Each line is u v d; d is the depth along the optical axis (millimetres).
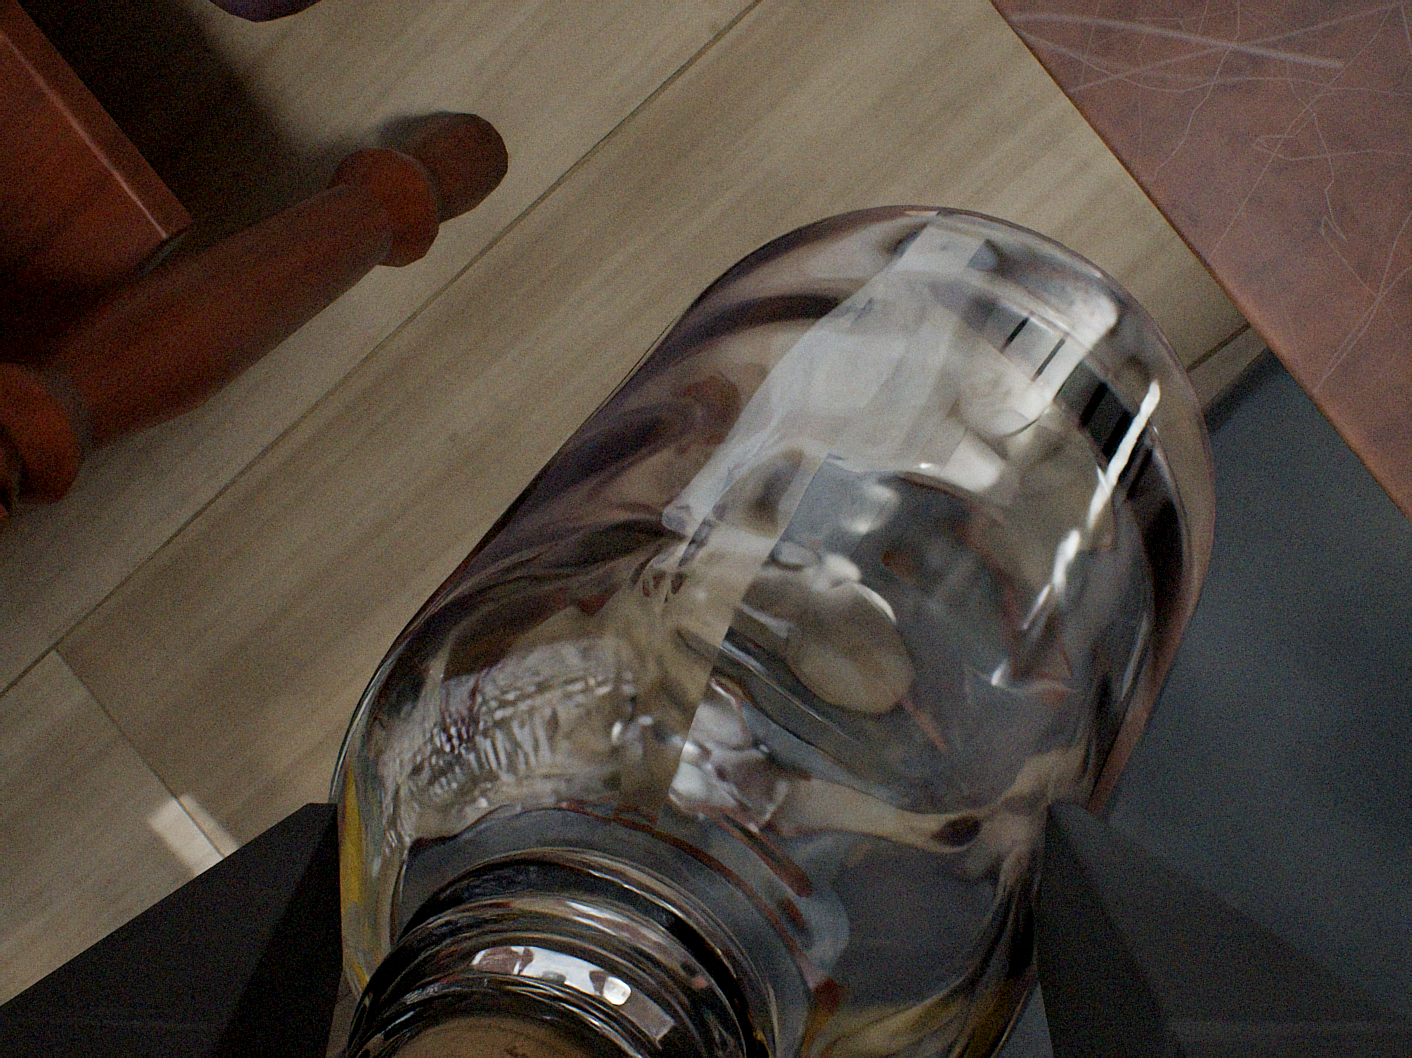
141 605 1817
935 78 1498
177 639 1814
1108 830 216
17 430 1384
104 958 198
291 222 1514
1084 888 210
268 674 1795
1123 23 561
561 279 1623
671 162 1573
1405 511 571
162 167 1704
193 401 1458
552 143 1598
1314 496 1033
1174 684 1078
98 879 1904
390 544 1727
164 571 1801
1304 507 1036
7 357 1563
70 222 1518
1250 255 566
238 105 1670
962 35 1485
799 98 1532
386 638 1750
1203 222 567
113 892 1903
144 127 1700
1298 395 1024
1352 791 1064
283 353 1713
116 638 1833
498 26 1588
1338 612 1044
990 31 1479
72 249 1523
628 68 1565
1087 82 567
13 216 1531
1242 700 1070
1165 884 209
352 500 1728
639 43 1558
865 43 1507
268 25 1645
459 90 1610
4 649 1872
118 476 1791
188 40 1669
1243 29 552
